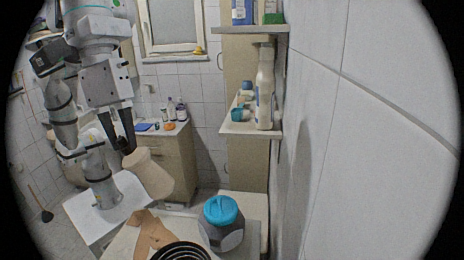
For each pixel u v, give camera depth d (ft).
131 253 2.171
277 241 2.210
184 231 2.466
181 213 2.733
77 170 6.534
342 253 0.477
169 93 5.818
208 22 4.812
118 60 1.174
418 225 0.229
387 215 0.309
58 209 6.192
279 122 2.447
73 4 0.984
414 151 0.256
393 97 0.313
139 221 2.573
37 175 5.729
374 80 0.375
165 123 5.485
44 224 5.523
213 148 6.453
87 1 1.013
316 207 0.761
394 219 0.288
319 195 0.732
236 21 1.898
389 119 0.323
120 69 1.186
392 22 0.301
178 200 6.202
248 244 2.277
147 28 5.217
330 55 0.650
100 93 1.225
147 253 2.173
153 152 5.486
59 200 6.543
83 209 3.259
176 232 2.452
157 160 5.593
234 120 2.500
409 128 0.270
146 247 2.240
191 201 6.638
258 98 2.124
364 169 0.406
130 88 1.252
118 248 2.218
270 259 3.157
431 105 0.224
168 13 5.064
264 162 4.935
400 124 0.292
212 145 6.407
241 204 4.096
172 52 5.495
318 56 0.802
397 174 0.293
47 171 6.132
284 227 1.676
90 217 3.104
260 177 5.160
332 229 0.568
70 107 2.420
